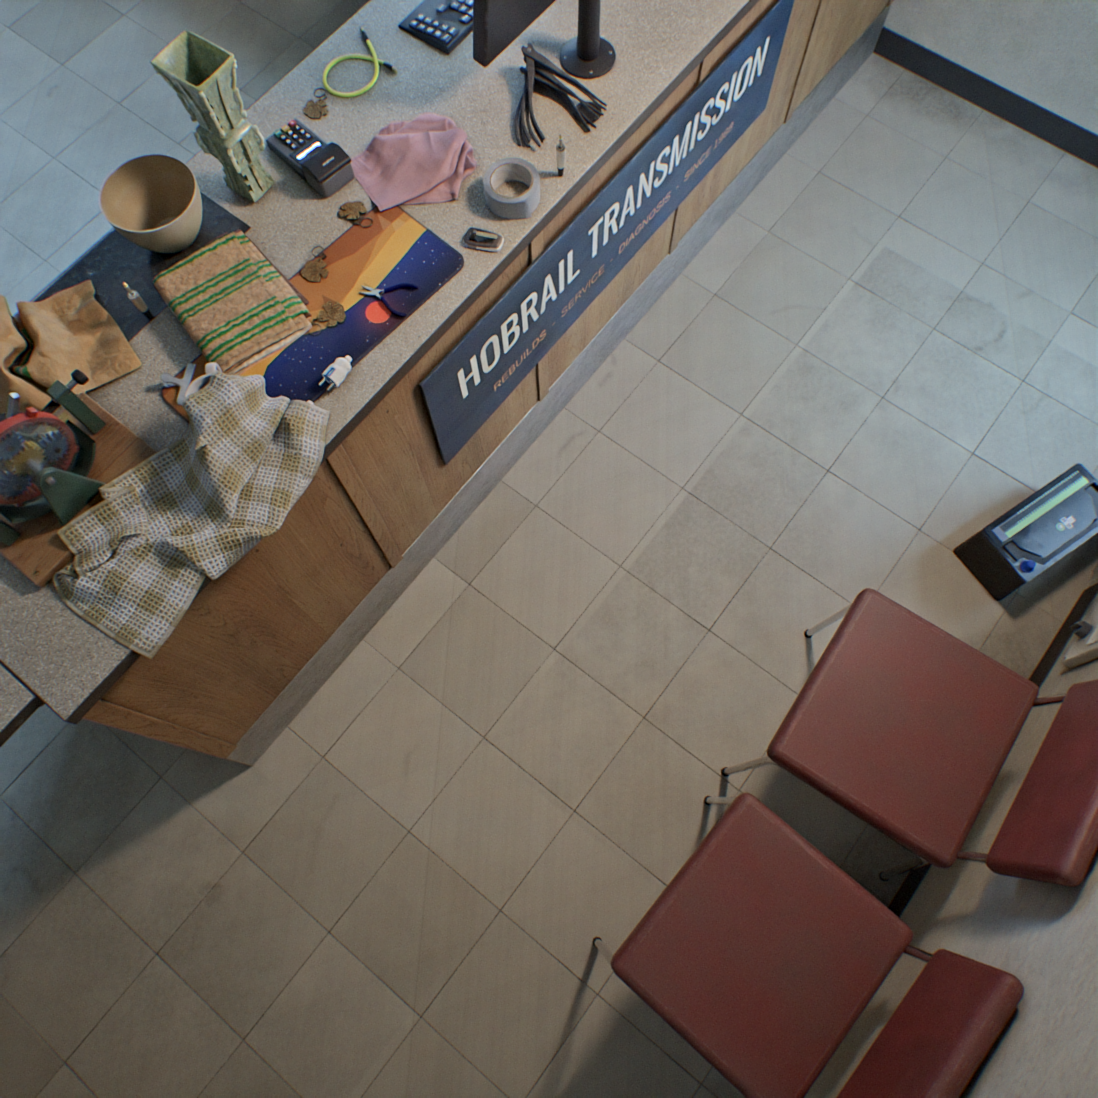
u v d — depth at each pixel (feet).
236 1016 6.886
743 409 8.550
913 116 9.703
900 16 9.511
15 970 7.037
